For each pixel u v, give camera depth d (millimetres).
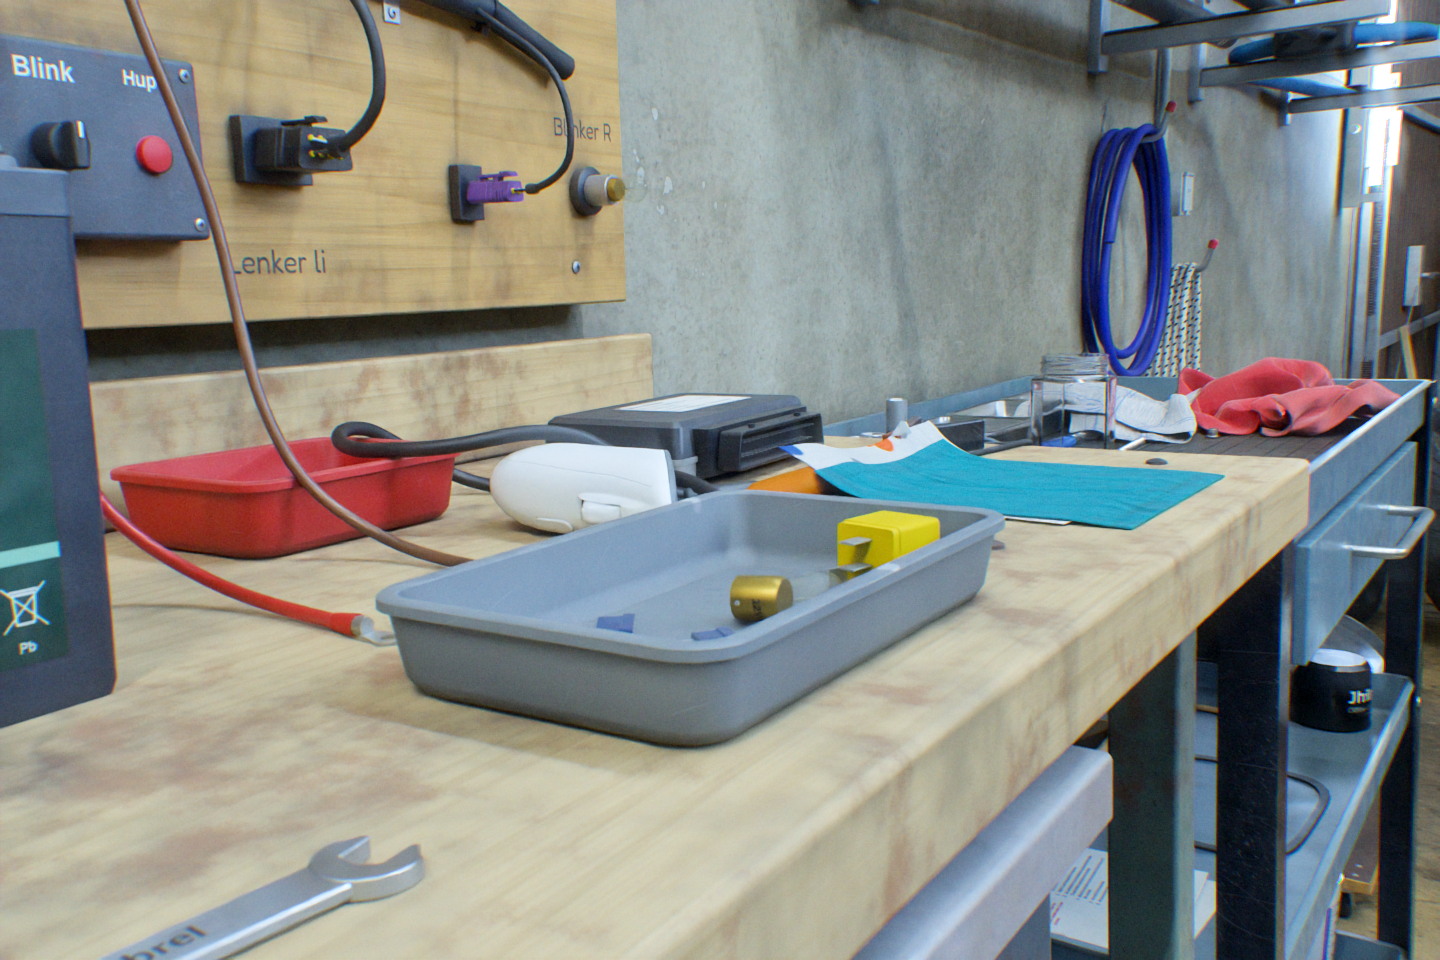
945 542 435
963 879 385
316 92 739
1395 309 4755
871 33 1379
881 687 387
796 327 1289
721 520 540
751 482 676
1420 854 2339
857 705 372
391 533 637
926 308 1540
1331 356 3806
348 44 755
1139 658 510
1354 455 1135
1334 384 1578
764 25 1204
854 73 1354
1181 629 560
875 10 1383
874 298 1427
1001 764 392
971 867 392
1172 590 545
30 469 380
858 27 1354
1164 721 778
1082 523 614
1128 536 584
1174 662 770
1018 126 1739
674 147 1099
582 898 264
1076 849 449
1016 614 462
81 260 633
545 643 352
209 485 576
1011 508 639
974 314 1662
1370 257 4014
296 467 579
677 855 281
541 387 918
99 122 613
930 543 434
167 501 600
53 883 282
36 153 588
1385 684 1594
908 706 370
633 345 1005
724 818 299
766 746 342
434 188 815
